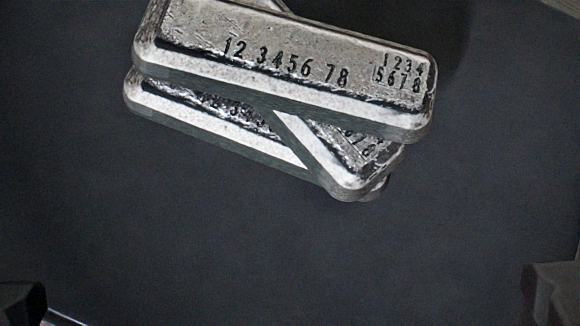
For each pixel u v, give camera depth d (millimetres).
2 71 222
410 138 210
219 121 220
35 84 222
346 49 208
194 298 208
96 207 212
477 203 238
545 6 274
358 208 229
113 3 238
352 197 211
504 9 270
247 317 209
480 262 230
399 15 259
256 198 223
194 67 199
